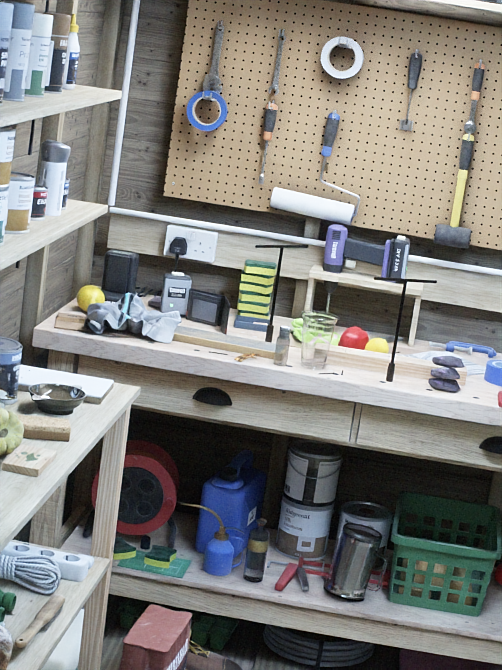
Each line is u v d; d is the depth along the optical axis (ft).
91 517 13.929
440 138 13.567
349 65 13.549
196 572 13.140
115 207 14.377
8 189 9.532
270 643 13.549
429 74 13.460
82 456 9.278
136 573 12.984
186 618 11.292
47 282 13.505
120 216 14.196
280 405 12.460
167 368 12.344
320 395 12.203
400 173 13.687
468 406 12.040
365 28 13.457
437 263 13.782
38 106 9.533
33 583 10.221
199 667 12.363
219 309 13.378
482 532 14.364
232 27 13.632
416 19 13.373
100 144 14.119
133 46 13.787
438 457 12.355
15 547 10.660
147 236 14.198
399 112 13.572
